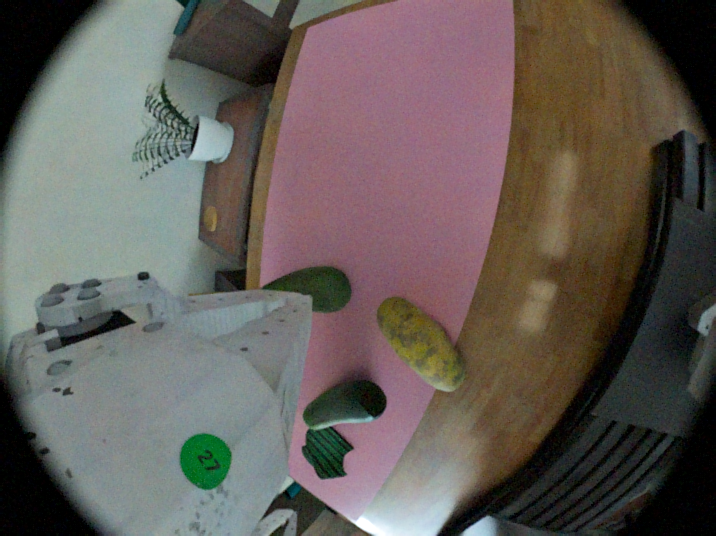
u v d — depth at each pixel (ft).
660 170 0.253
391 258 0.716
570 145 0.407
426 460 0.736
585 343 0.439
